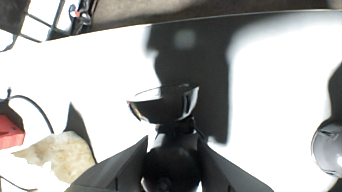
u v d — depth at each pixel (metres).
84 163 0.213
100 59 0.243
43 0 0.832
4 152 0.302
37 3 0.804
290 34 0.172
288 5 0.848
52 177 0.166
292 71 0.169
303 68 0.166
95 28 1.221
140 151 0.106
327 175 0.150
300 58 0.168
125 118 0.223
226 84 0.189
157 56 0.217
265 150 0.171
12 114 0.300
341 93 0.153
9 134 0.255
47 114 0.268
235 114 0.183
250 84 0.181
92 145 0.235
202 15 0.988
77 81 0.253
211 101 0.192
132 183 0.089
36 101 0.279
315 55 0.163
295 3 0.838
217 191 0.076
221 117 0.187
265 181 0.168
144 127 0.214
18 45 0.787
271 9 0.874
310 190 0.154
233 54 0.189
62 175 0.175
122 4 1.168
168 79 0.210
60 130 0.256
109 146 0.227
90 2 1.264
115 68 0.234
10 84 0.310
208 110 0.192
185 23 0.209
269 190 0.059
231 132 0.183
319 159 0.147
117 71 0.233
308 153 0.158
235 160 0.179
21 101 0.293
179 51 0.208
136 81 0.223
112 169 0.072
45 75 0.277
